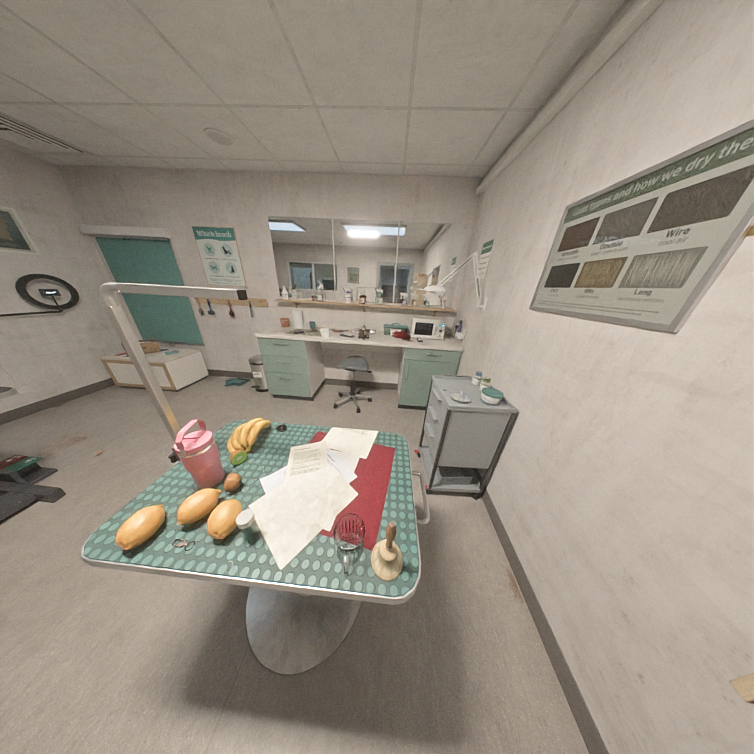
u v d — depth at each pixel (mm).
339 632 866
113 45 961
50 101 1304
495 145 1478
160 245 2343
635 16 663
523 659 834
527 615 949
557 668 800
